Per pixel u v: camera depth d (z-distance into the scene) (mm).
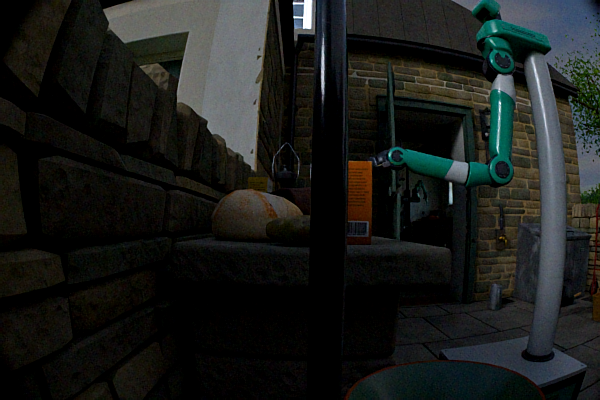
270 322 538
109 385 302
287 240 505
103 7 1752
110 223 339
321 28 199
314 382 188
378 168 1037
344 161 197
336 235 192
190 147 652
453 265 3404
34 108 211
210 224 811
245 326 536
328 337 188
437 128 4429
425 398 316
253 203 591
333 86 195
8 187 163
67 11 203
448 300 3207
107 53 310
